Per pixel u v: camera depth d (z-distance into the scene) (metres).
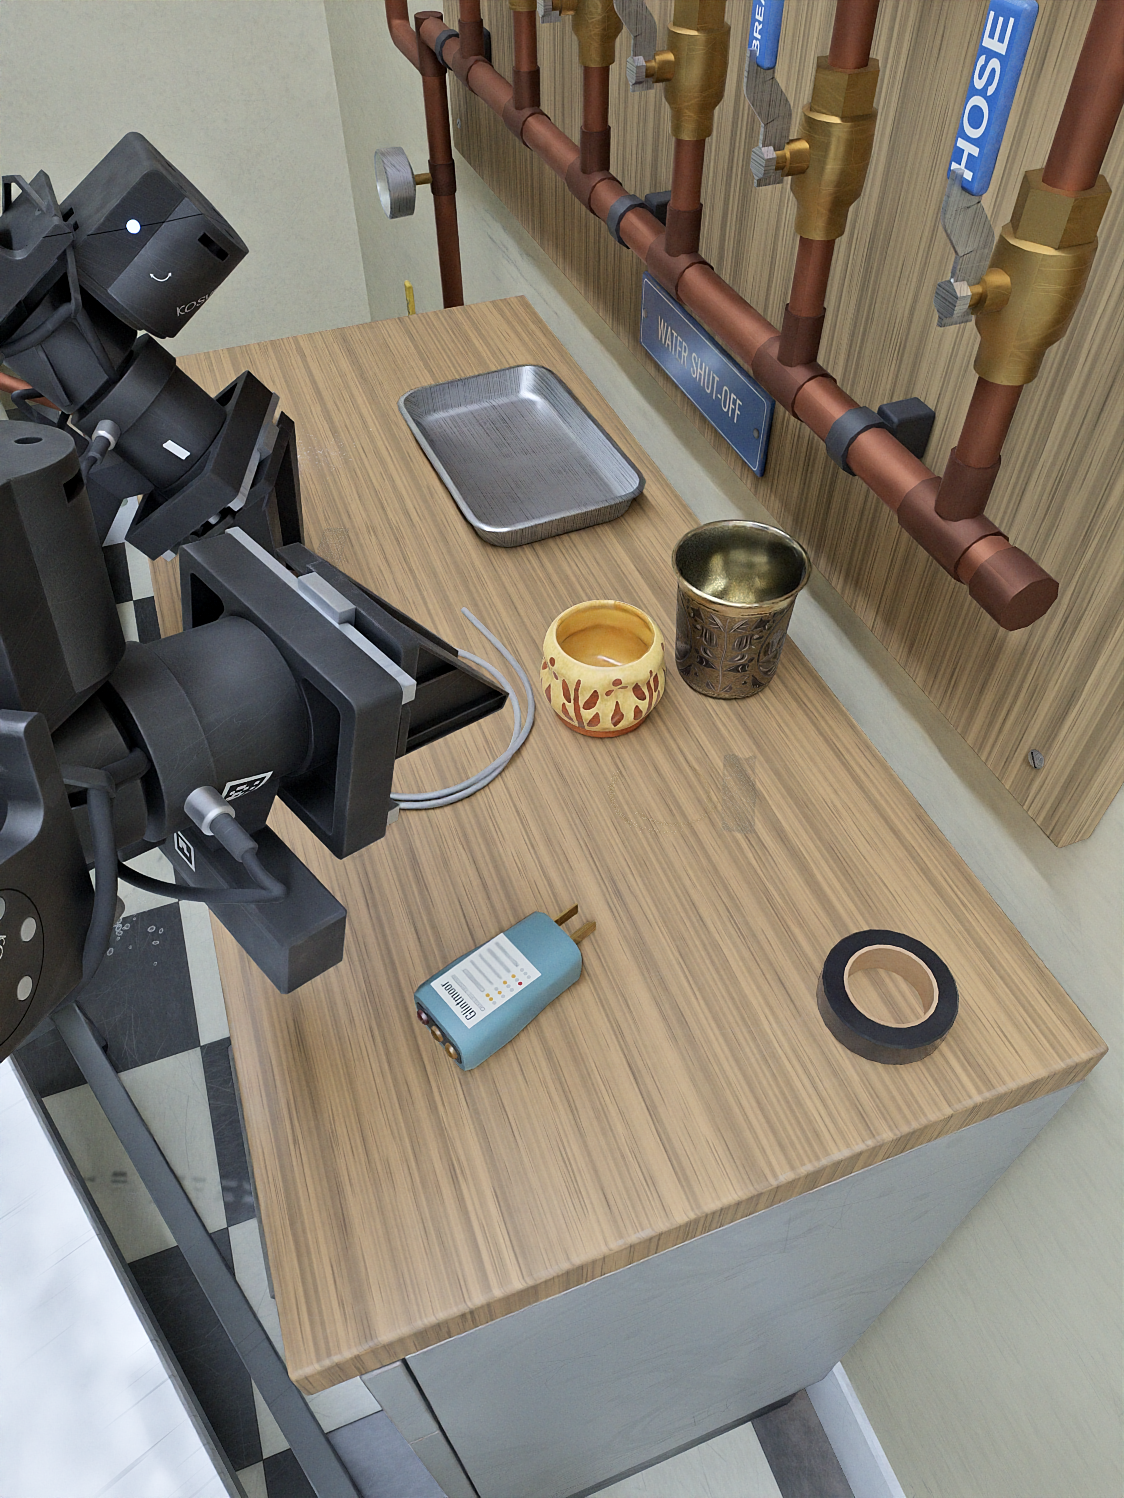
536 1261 0.405
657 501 0.739
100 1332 0.439
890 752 0.603
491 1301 0.397
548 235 0.856
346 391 0.846
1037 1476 0.672
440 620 0.657
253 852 0.301
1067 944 0.498
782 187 0.521
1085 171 0.311
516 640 0.644
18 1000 0.240
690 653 0.590
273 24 1.540
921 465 0.432
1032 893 0.513
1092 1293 0.557
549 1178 0.426
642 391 0.804
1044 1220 0.582
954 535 0.403
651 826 0.546
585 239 0.783
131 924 1.446
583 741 0.587
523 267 0.996
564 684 0.561
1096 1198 0.531
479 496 0.741
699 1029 0.469
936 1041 0.447
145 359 0.514
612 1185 0.424
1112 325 0.357
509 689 0.609
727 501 0.716
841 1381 0.975
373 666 0.323
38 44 1.461
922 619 0.507
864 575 0.546
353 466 0.774
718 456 0.710
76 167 1.580
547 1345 0.482
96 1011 1.358
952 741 0.542
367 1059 0.461
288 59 1.577
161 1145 1.240
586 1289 0.434
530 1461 0.712
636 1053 0.462
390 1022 0.473
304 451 0.788
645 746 0.583
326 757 0.350
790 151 0.413
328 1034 0.469
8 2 1.418
